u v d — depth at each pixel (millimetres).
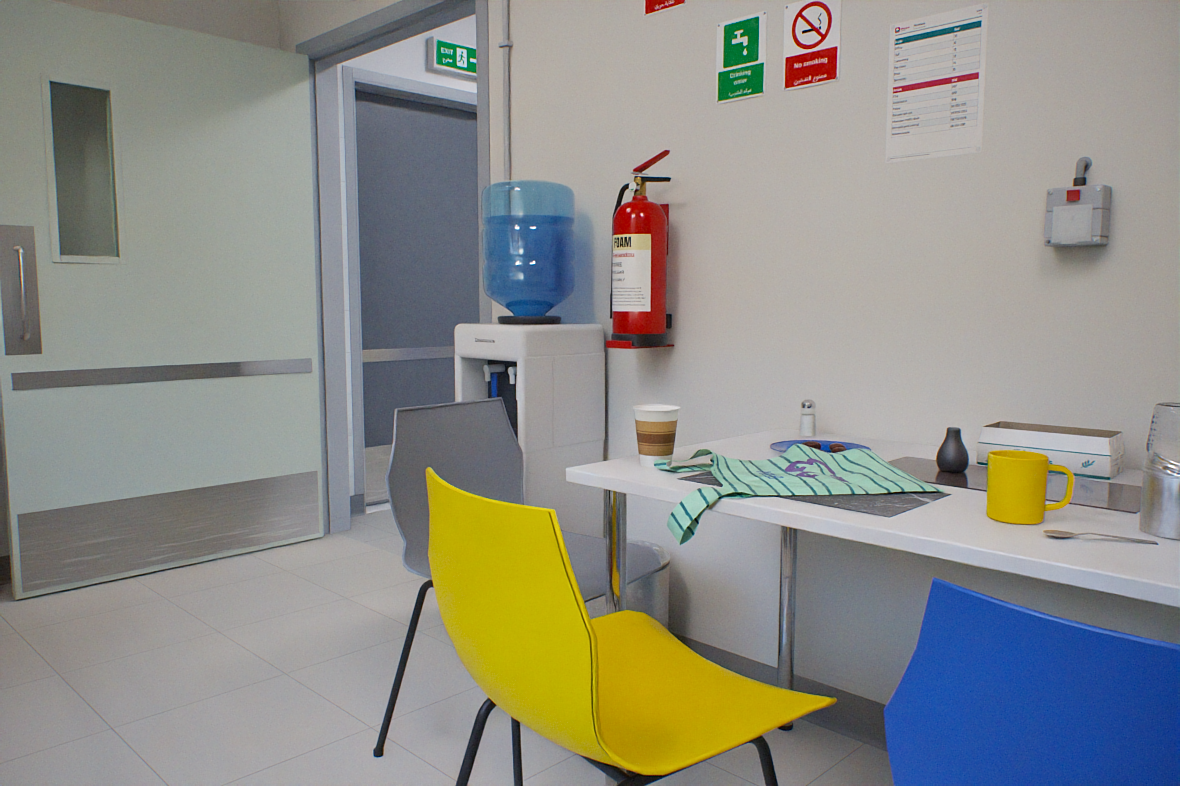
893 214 1976
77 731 2166
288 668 2534
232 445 3598
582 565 1987
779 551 2253
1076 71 1699
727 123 2269
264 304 3650
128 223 3262
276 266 3675
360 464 4321
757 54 2189
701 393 2392
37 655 2629
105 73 3172
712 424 2374
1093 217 1651
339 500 4023
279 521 3765
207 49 3416
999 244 1821
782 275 2188
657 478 1583
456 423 2150
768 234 2207
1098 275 1698
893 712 830
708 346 2364
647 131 2457
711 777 1955
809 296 2139
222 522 3591
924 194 1923
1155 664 646
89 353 3201
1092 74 1680
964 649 758
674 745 1170
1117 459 1593
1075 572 1060
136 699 2339
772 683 2294
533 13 2744
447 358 4779
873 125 1993
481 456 2194
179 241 3394
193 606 3048
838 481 1489
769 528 2270
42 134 3048
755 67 2195
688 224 2381
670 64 2384
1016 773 742
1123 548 1137
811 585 2195
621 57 2504
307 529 3860
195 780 1944
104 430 3255
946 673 777
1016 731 735
